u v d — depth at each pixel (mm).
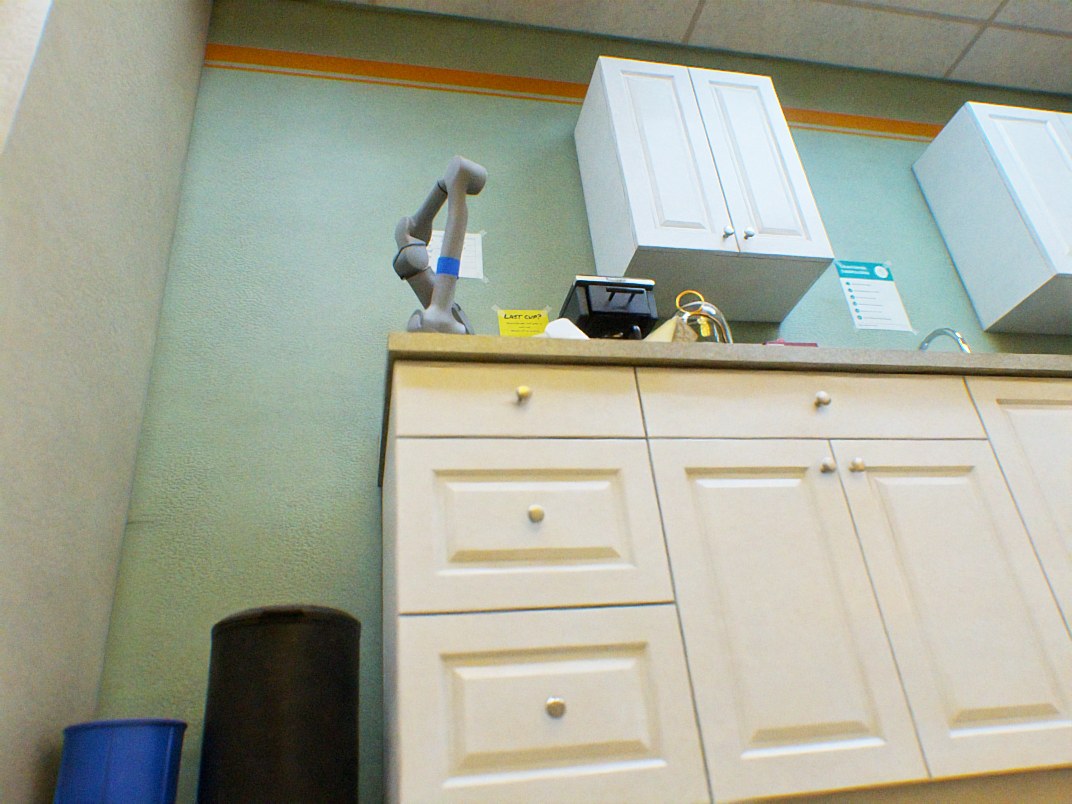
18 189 1159
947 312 2625
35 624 1246
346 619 1428
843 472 1463
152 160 1901
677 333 1584
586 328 1859
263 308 2083
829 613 1314
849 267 2632
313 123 2450
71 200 1372
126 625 1634
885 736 1229
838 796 1261
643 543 1307
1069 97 3459
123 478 1710
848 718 1231
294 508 1834
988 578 1414
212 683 1346
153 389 1906
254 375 1981
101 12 1511
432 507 1262
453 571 1222
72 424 1396
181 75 2186
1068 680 1344
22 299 1179
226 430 1893
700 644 1240
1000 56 3224
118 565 1682
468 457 1318
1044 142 2678
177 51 2134
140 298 1820
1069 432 1635
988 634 1357
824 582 1343
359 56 2646
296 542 1795
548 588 1235
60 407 1338
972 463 1538
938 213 2831
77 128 1395
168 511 1769
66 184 1348
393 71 2643
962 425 1582
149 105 1864
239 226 2198
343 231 2265
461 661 1159
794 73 3126
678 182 2191
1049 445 1605
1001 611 1386
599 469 1360
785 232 2186
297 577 1757
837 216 2750
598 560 1284
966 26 3077
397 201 2363
